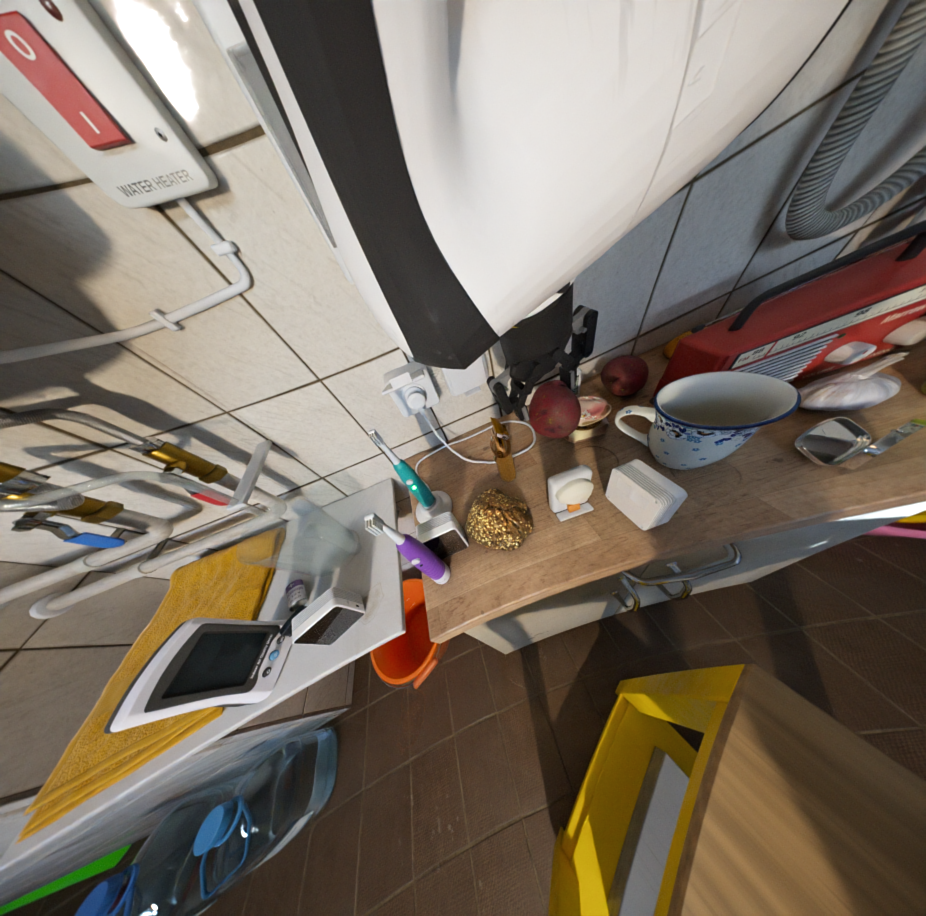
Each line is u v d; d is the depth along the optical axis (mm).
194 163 287
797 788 240
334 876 890
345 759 1000
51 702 554
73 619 592
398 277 93
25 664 547
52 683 559
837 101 438
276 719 823
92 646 599
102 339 351
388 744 980
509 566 401
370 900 850
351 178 73
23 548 557
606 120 93
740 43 96
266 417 481
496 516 412
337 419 515
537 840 806
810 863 227
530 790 843
